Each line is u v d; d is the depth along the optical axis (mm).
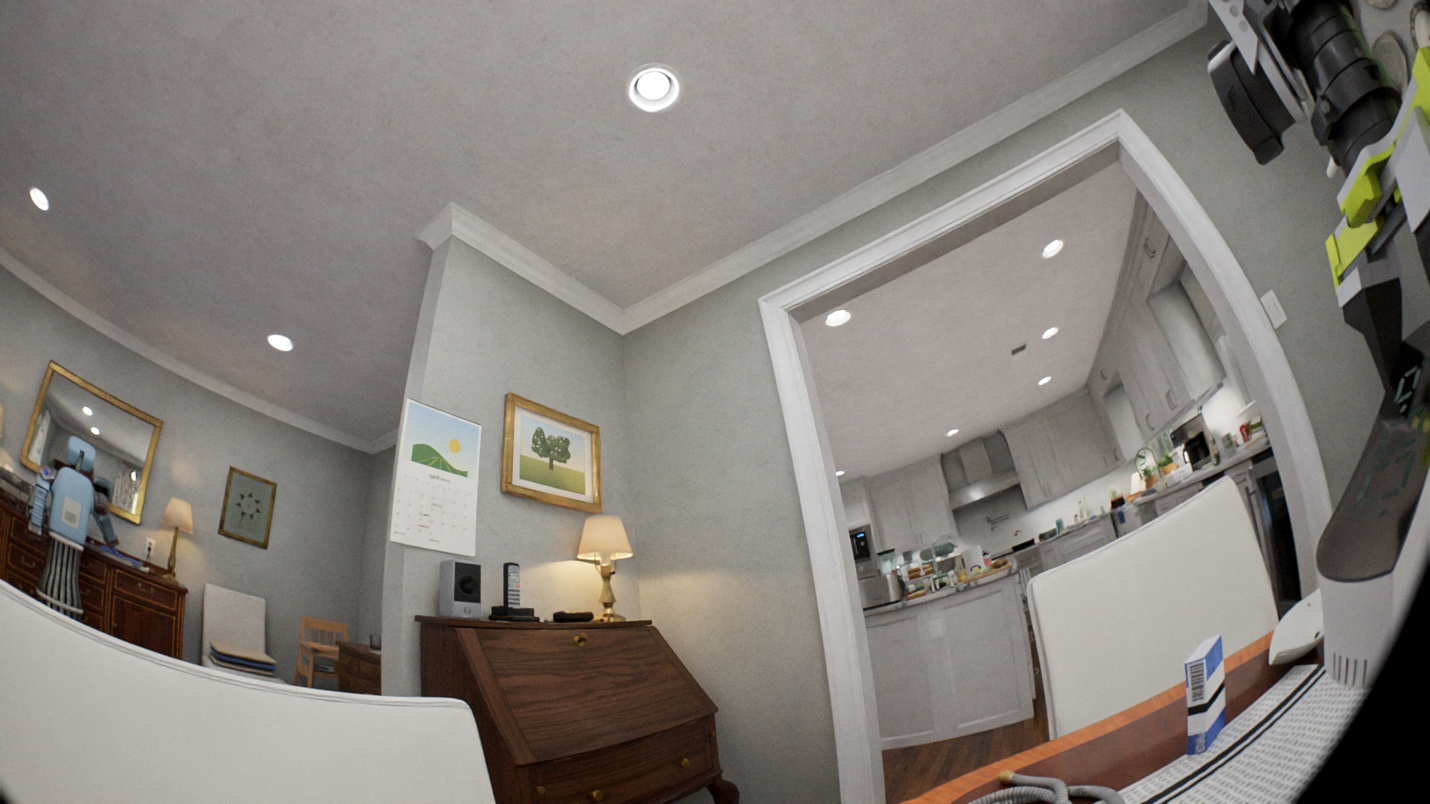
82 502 1225
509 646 1014
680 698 1158
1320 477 392
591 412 2063
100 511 1353
